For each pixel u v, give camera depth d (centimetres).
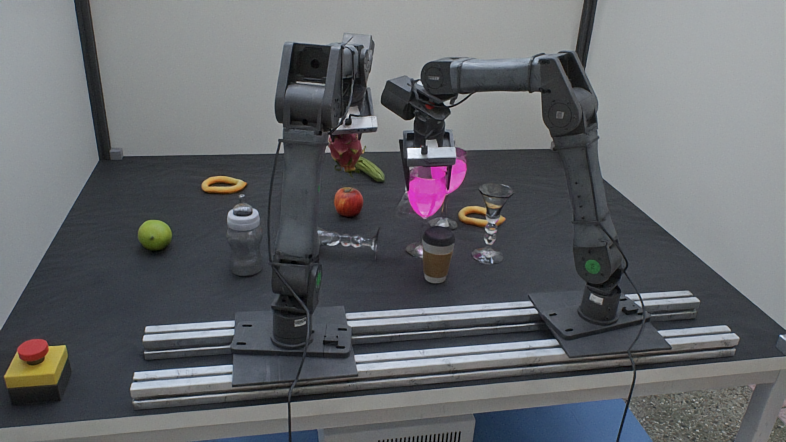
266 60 181.0
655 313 123.9
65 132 151.7
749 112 131.2
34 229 129.1
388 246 145.5
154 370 104.0
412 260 140.4
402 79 123.7
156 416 95.5
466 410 108.5
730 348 115.0
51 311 116.7
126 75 175.5
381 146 199.0
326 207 162.0
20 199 122.3
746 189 132.9
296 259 98.4
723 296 134.0
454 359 104.3
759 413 124.9
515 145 207.8
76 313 116.6
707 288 136.5
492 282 134.0
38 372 94.1
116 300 120.9
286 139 96.2
